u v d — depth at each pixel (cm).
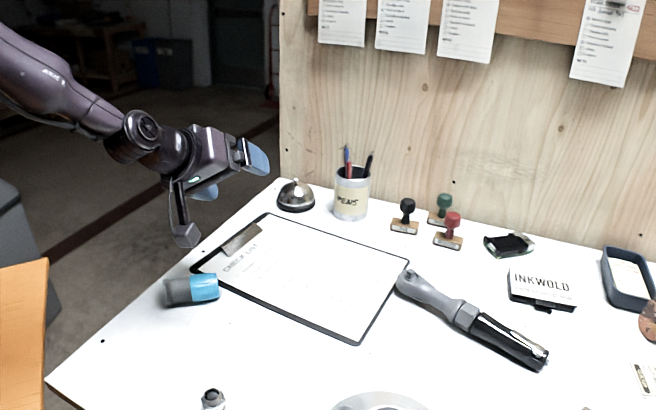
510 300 62.1
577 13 58.2
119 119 39.3
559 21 59.9
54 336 155.4
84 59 572.5
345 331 55.2
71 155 325.9
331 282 64.4
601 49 58.9
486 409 44.7
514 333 51.0
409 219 78.0
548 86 66.8
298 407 44.7
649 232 69.6
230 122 412.1
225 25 521.8
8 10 534.2
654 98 60.1
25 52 30.3
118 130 39.4
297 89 86.3
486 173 78.3
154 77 528.3
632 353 51.4
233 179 296.6
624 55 57.7
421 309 60.2
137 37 555.5
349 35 74.6
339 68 80.6
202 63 532.1
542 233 78.9
